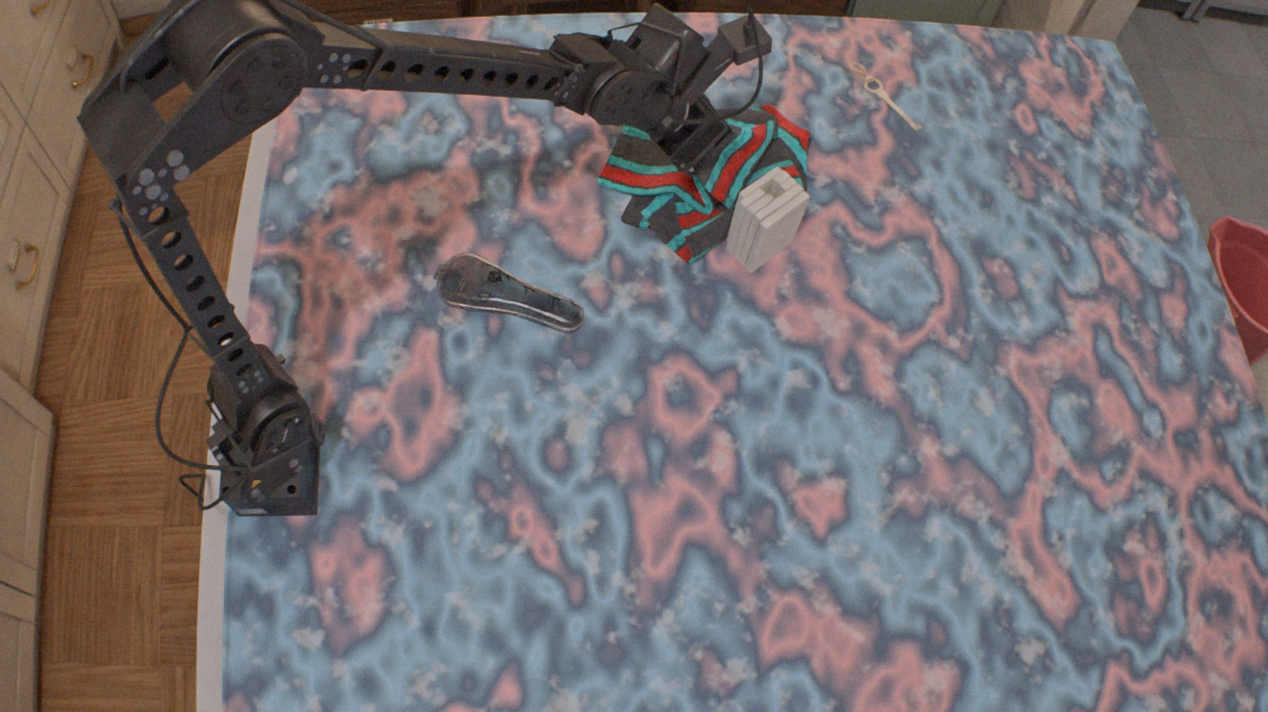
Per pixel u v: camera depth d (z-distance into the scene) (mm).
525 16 1232
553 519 925
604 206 1096
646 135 1138
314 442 903
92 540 1705
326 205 1074
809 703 857
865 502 953
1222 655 888
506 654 862
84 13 1997
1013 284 1088
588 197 1100
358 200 1080
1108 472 983
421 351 997
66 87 1930
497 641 867
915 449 983
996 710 858
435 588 885
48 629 1610
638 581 902
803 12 2047
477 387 983
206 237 2044
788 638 885
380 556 895
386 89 601
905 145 1173
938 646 887
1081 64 1283
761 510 943
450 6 1921
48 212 1862
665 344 1020
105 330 1920
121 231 2039
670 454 964
